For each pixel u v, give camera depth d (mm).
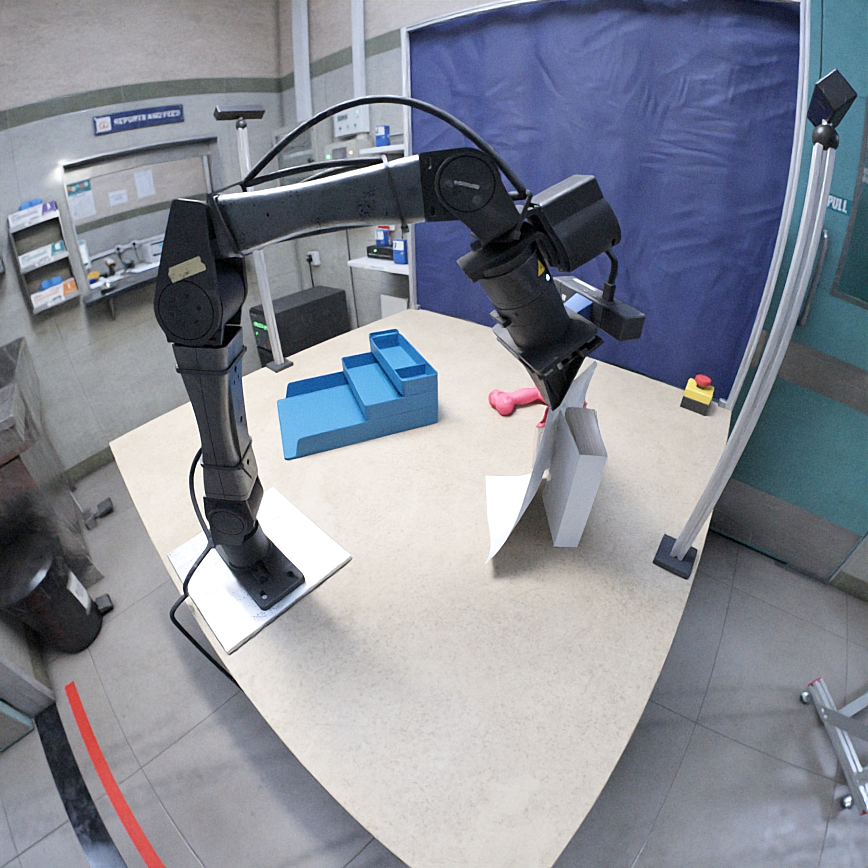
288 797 756
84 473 1799
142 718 866
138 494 641
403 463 720
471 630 452
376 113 1574
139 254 3650
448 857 241
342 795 290
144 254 3570
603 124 756
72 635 956
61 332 1486
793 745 700
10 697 670
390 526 596
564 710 361
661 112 665
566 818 264
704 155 650
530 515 609
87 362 1653
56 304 1418
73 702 838
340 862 622
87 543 1424
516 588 500
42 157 1064
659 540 549
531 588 499
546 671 402
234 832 647
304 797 761
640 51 604
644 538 555
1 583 767
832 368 915
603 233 294
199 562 437
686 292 833
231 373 353
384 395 829
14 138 907
